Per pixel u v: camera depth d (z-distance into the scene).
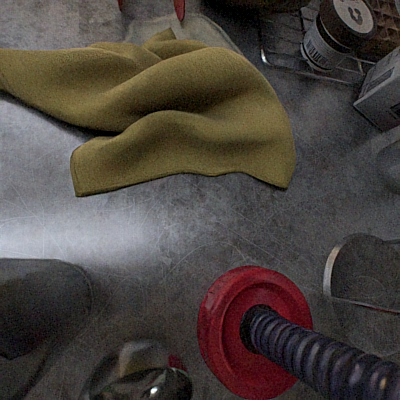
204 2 0.265
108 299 0.170
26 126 0.178
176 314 0.183
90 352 0.160
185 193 0.207
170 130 0.193
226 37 0.264
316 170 0.263
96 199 0.183
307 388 0.203
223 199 0.218
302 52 0.285
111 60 0.176
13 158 0.171
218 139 0.201
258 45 0.277
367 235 0.255
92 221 0.178
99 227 0.179
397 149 0.319
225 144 0.207
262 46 0.267
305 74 0.281
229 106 0.221
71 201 0.177
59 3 0.209
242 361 0.175
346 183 0.273
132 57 0.188
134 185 0.194
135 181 0.193
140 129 0.176
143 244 0.186
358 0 0.252
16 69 0.164
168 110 0.190
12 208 0.164
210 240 0.205
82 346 0.159
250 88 0.214
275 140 0.213
